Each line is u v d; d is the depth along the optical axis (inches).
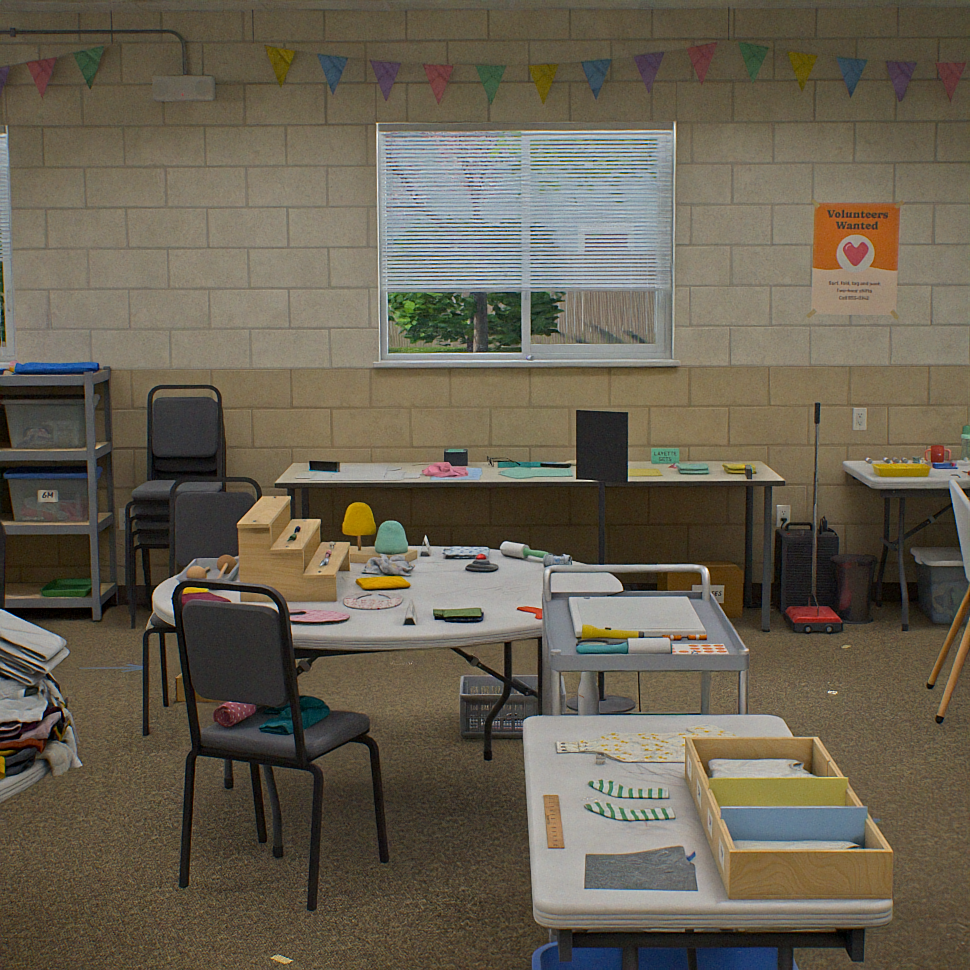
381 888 201.37
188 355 355.39
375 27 346.53
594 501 358.74
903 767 246.76
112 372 355.96
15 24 346.94
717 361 354.82
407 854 212.57
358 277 353.04
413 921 191.48
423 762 250.38
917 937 186.32
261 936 187.54
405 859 210.84
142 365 355.72
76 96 348.73
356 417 356.84
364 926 190.15
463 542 360.05
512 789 237.74
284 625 189.47
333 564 222.59
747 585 356.29
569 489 358.53
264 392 356.27
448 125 349.15
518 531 359.69
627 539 359.73
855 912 116.93
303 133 349.35
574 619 182.05
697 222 351.17
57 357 355.58
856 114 348.13
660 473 335.87
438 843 216.42
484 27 346.41
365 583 224.88
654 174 351.48
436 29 346.52
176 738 263.28
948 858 210.18
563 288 353.97
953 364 354.62
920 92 347.51
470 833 220.04
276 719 202.68
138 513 334.15
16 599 344.70
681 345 354.41
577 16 345.96
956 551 347.67
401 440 357.40
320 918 192.48
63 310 354.31
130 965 180.16
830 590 347.04
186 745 259.56
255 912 194.31
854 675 299.45
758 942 120.80
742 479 328.35
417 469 345.59
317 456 357.91
